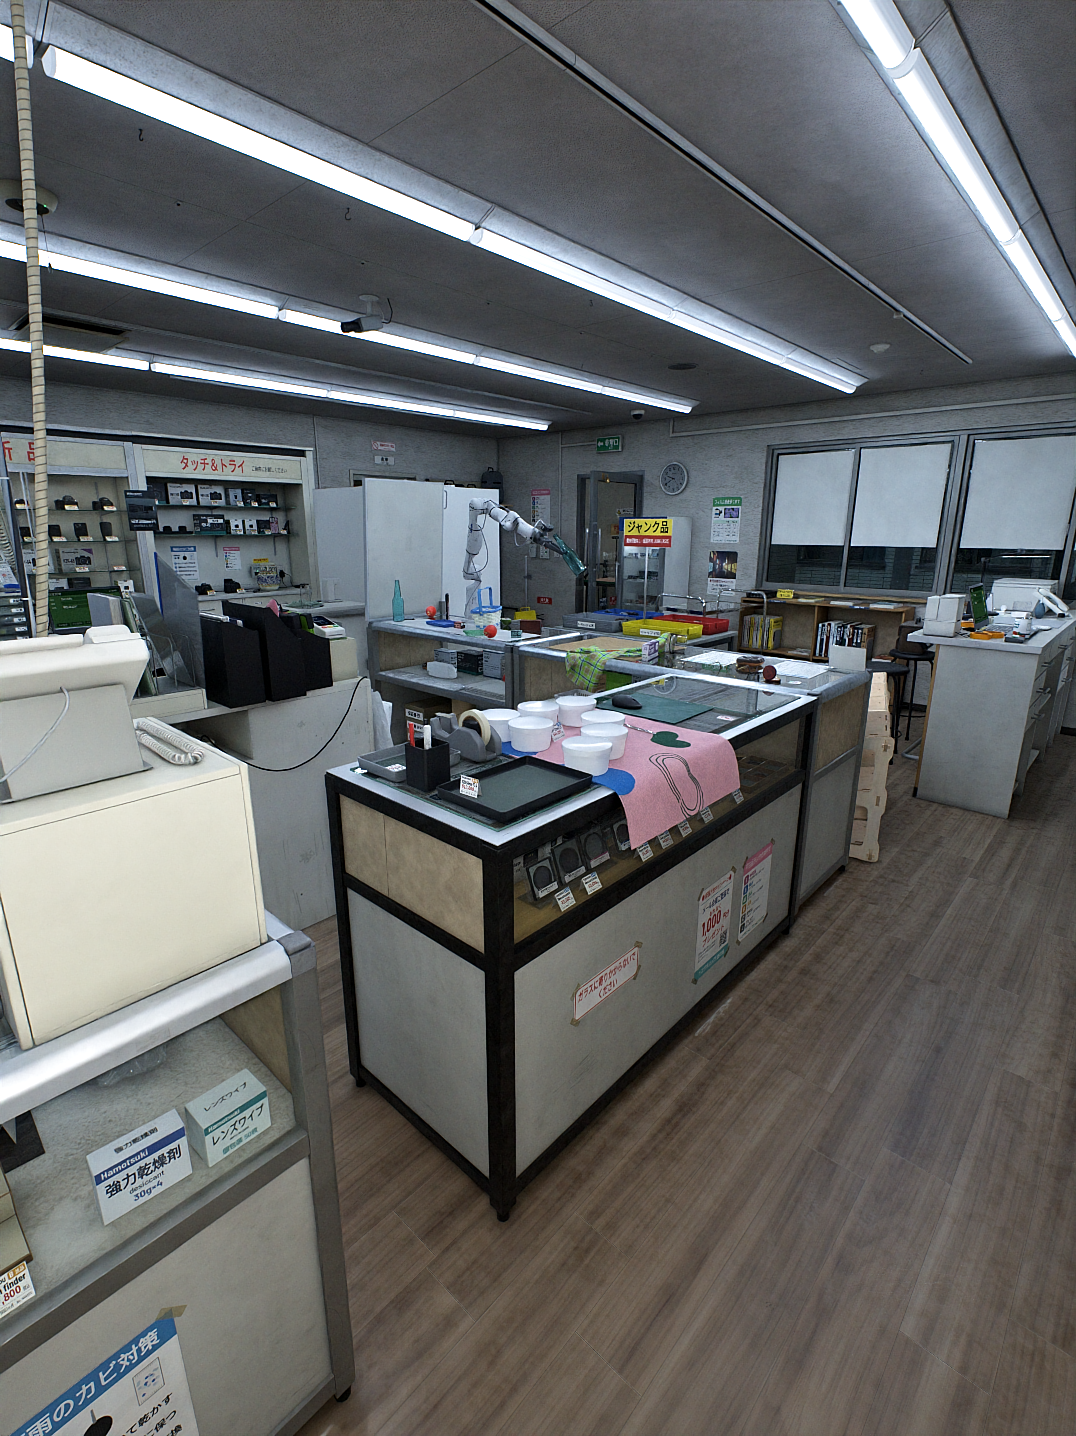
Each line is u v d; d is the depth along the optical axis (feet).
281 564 21.587
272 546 21.271
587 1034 5.394
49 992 2.558
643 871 5.581
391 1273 4.646
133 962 2.765
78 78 4.960
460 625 12.938
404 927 5.140
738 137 6.160
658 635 15.840
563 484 25.572
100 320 11.549
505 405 19.865
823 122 5.930
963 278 9.648
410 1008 5.311
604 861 5.711
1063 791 13.133
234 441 18.473
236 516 20.306
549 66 5.213
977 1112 5.931
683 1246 4.823
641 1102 6.028
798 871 8.319
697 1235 4.898
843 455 19.145
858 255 8.836
